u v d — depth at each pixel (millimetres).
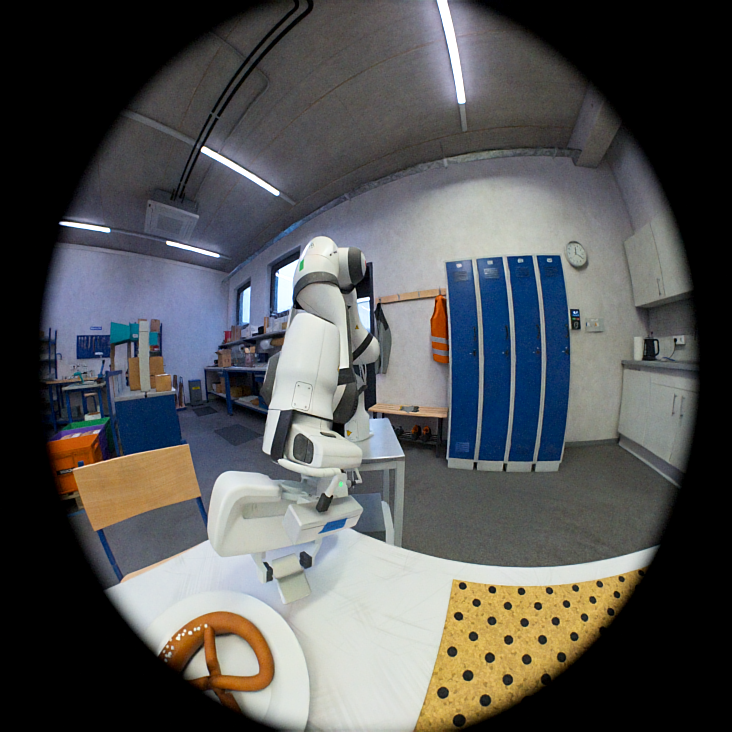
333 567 204
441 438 2117
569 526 615
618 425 1047
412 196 2194
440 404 2183
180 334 3615
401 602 150
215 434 2340
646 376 664
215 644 56
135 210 1368
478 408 1537
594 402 1252
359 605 149
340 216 2773
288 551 221
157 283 2908
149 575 85
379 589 171
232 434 2418
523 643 59
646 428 606
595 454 1085
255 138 1409
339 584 177
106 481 175
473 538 843
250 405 3058
